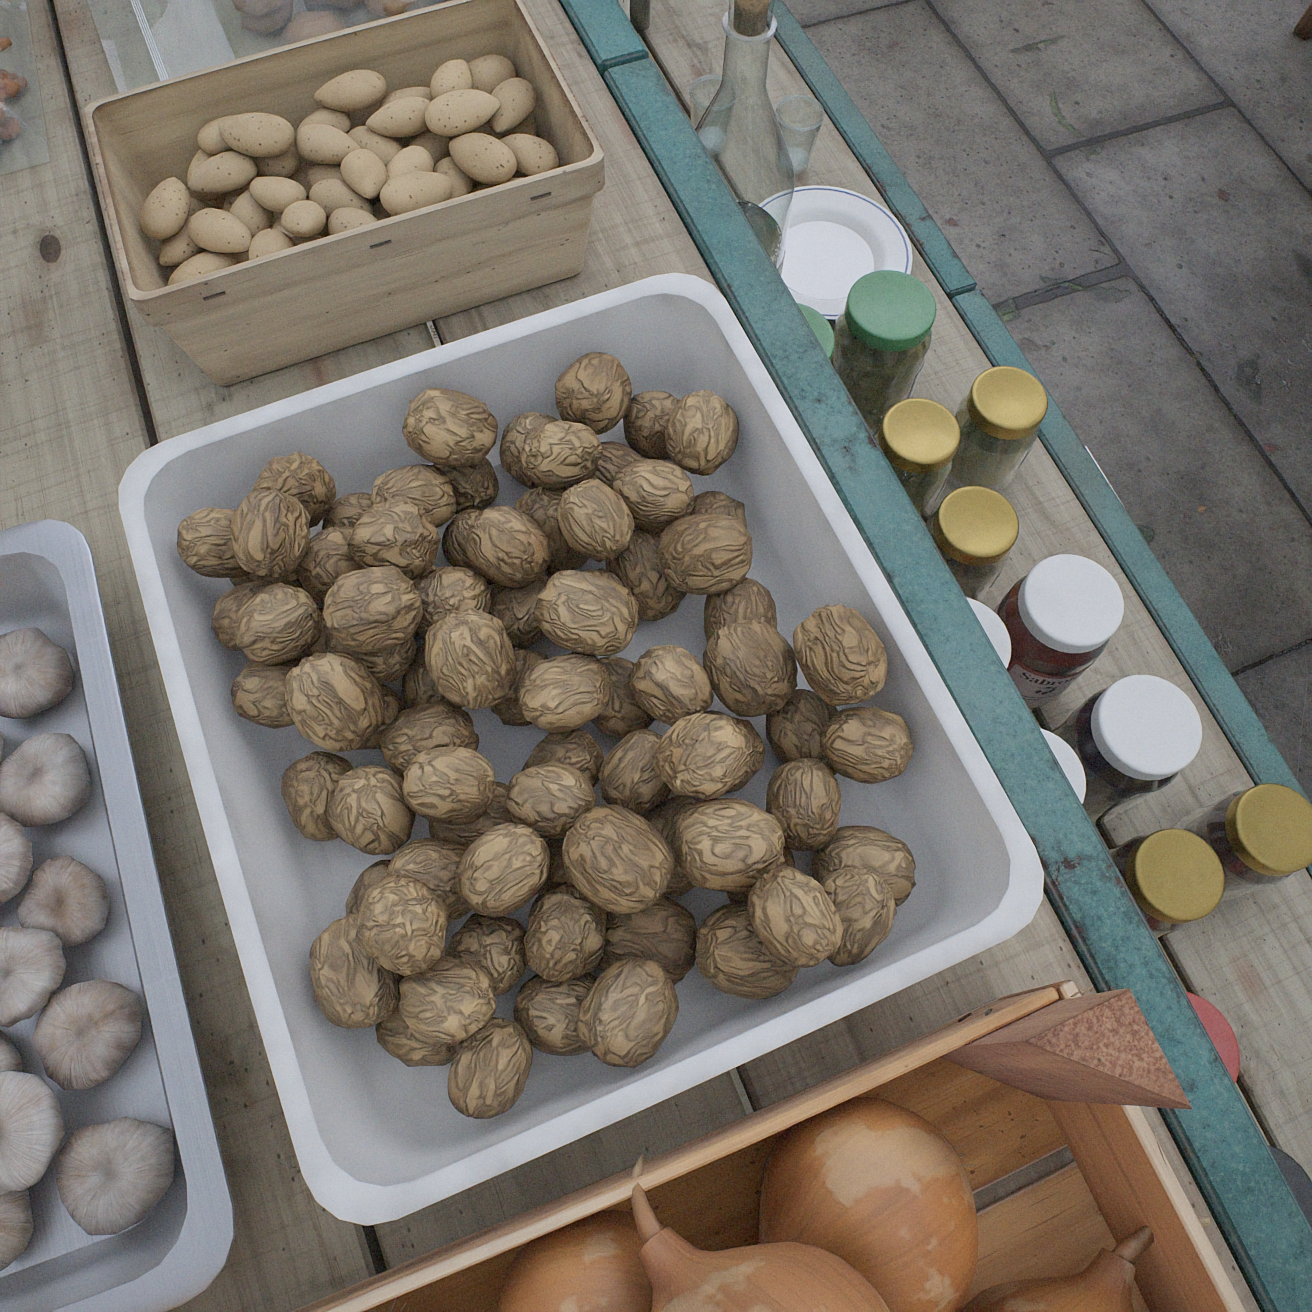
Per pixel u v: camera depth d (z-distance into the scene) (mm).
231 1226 317
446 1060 357
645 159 538
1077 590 662
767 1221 308
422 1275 287
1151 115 1849
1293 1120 654
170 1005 341
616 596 368
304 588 399
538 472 402
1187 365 1638
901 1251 286
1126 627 783
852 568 385
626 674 394
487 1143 318
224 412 476
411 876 348
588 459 407
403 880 325
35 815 388
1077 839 406
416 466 411
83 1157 342
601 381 418
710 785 347
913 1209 289
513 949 356
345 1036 361
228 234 443
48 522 408
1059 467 838
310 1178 304
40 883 379
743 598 408
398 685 425
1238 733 751
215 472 413
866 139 967
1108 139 1823
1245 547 1515
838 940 327
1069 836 407
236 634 371
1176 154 1813
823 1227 292
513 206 439
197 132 476
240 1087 369
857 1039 378
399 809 362
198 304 419
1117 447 1577
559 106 466
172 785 410
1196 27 1945
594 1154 362
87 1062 355
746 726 386
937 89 1862
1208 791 736
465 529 417
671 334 447
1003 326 886
